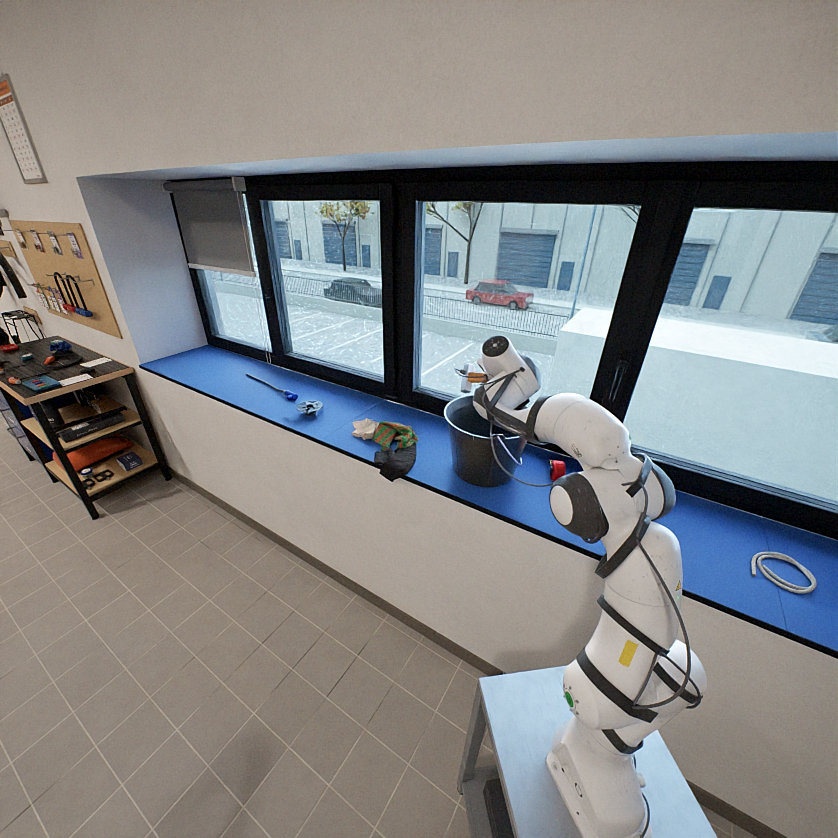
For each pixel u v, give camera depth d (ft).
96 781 4.348
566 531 3.834
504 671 5.274
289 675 5.444
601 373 4.257
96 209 6.319
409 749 4.708
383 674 5.480
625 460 2.167
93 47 4.481
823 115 1.823
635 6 2.013
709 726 3.767
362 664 5.597
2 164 7.336
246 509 7.760
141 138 4.701
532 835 2.349
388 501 5.066
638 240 3.567
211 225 6.798
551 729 2.853
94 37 4.399
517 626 4.719
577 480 2.088
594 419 2.195
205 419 7.040
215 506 8.466
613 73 2.178
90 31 4.393
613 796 2.302
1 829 3.951
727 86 1.959
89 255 6.771
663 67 2.057
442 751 4.694
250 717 4.976
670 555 1.835
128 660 5.563
